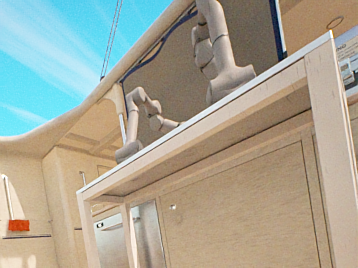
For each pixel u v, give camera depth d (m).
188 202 1.039
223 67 0.671
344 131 0.419
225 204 0.925
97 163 3.168
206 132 0.602
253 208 0.856
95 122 2.459
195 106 1.480
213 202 0.959
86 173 3.023
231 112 0.551
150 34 1.593
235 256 0.923
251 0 1.194
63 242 2.894
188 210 1.044
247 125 0.678
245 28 1.230
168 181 0.996
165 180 1.006
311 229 0.744
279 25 1.136
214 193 0.951
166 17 1.496
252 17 1.200
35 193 2.955
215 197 0.950
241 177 0.872
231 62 0.663
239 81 0.643
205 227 0.997
